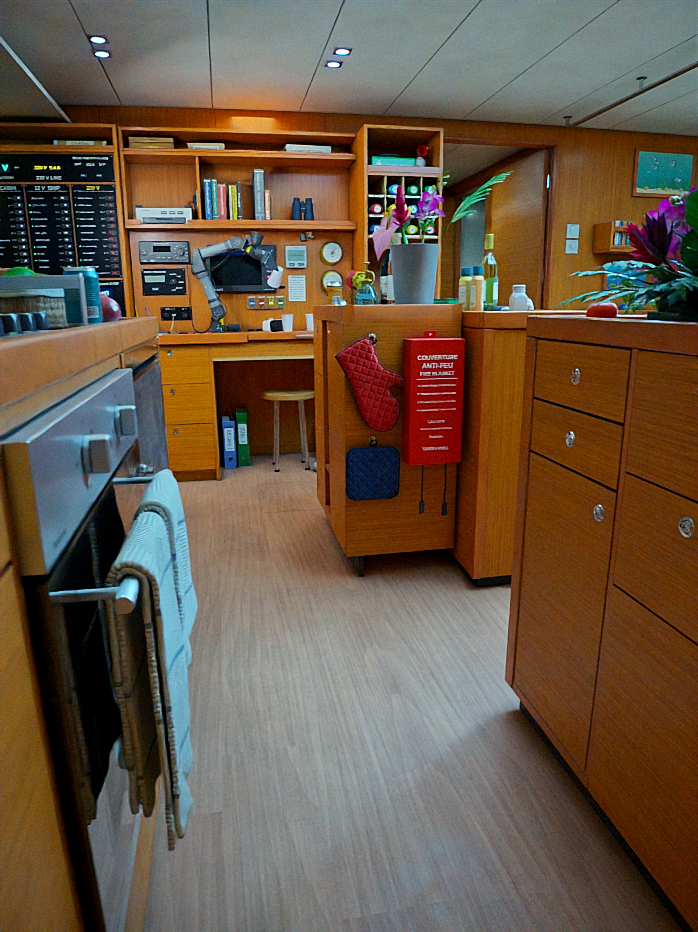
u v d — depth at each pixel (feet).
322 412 8.456
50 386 2.098
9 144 11.134
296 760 4.427
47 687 1.814
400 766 4.359
